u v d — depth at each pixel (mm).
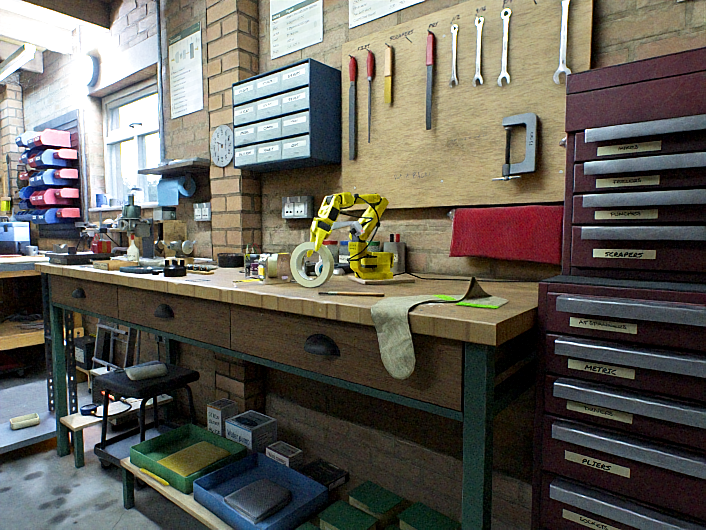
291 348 1042
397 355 802
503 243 1255
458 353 776
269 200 1976
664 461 684
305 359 1015
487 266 1369
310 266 1432
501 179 1258
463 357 779
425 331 771
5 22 2880
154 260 1921
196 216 2265
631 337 731
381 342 828
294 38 1810
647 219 808
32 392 2912
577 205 878
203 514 1357
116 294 1600
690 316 653
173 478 1490
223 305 1199
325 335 969
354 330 919
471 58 1326
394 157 1515
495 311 797
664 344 703
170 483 1503
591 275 883
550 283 818
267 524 1303
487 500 780
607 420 760
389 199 1538
